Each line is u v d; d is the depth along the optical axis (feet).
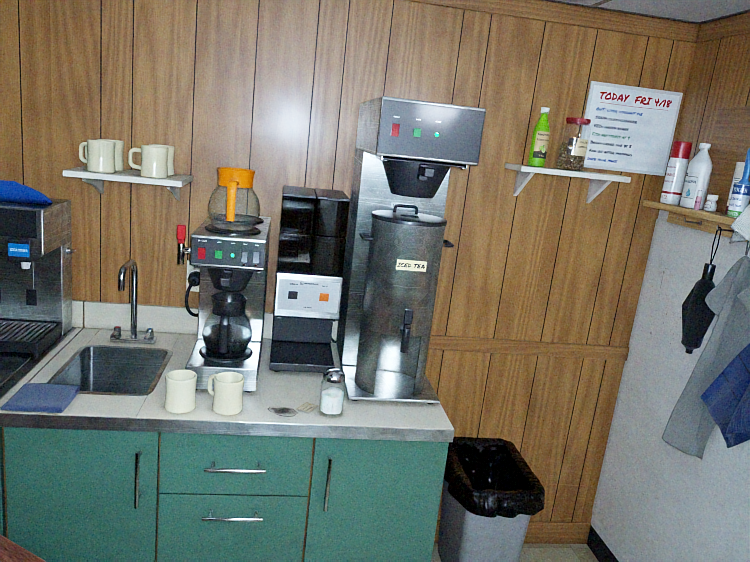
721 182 6.762
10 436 5.246
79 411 5.273
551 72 7.282
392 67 7.033
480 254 7.740
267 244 6.047
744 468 6.159
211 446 5.510
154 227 7.137
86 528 5.554
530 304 8.002
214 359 5.974
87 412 5.271
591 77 7.359
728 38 6.875
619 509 8.261
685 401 6.446
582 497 8.875
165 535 5.674
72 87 6.653
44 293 6.741
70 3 6.449
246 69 6.836
